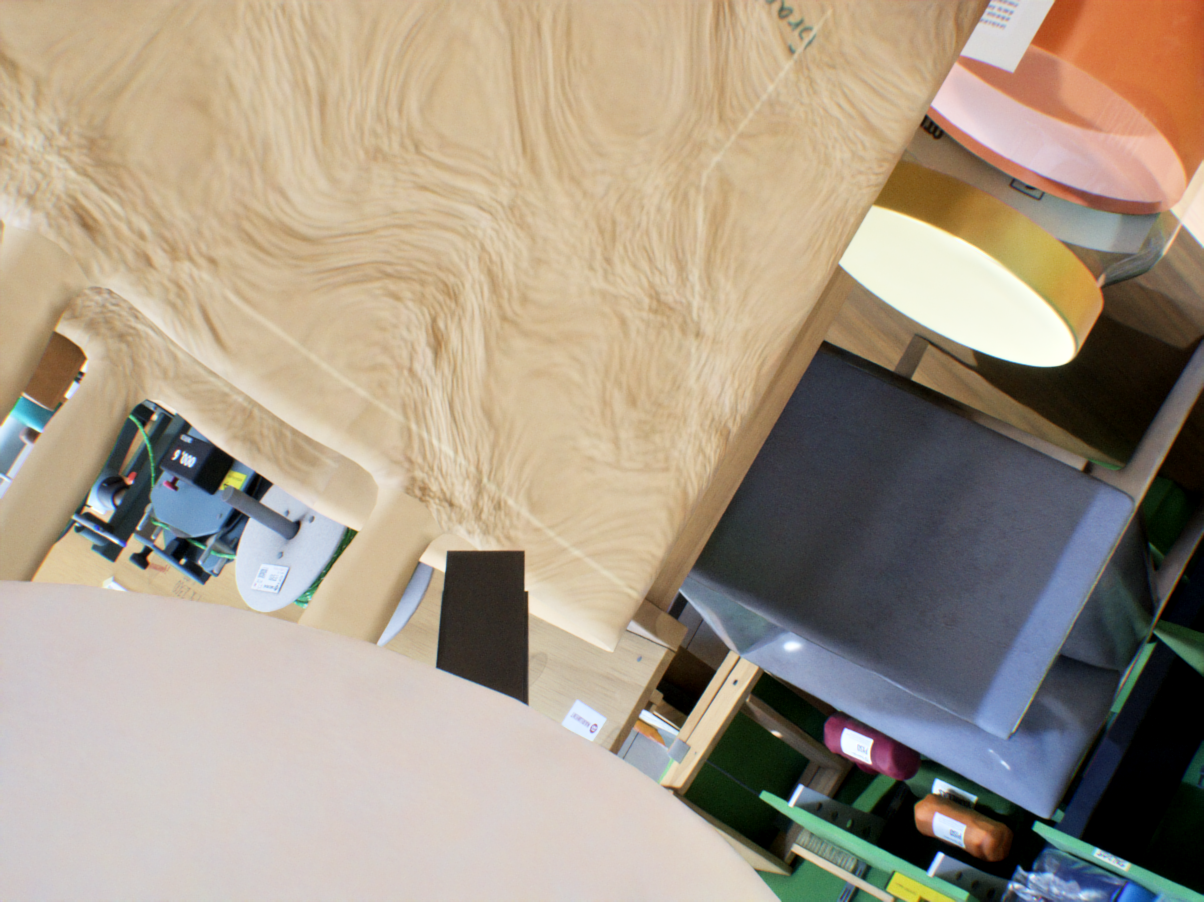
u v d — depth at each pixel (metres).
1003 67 0.511
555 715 2.987
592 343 0.396
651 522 0.414
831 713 4.891
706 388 0.416
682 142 0.398
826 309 2.985
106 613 0.077
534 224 0.382
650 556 0.416
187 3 0.330
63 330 0.456
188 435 3.015
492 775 0.075
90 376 0.463
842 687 3.981
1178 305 3.366
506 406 0.387
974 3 0.436
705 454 0.419
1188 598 4.222
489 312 0.380
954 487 3.410
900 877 4.355
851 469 3.469
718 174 0.406
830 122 0.421
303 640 0.079
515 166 0.376
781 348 0.426
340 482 0.505
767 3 0.403
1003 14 0.516
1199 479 4.105
